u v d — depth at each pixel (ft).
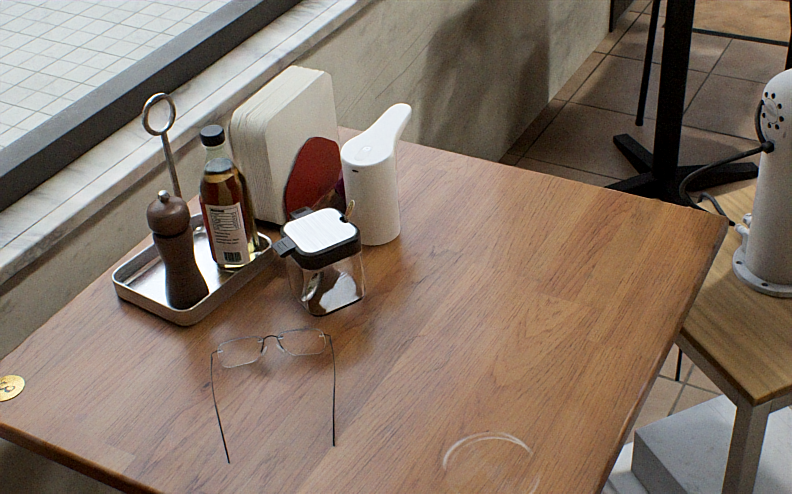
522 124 9.851
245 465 3.552
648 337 3.953
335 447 3.596
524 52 9.443
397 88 7.459
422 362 3.910
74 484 5.404
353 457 3.555
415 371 3.874
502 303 4.157
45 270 4.842
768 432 5.691
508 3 8.844
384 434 3.631
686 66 8.190
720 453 5.592
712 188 9.009
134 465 3.579
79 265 5.033
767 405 4.271
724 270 4.863
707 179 8.940
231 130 4.384
